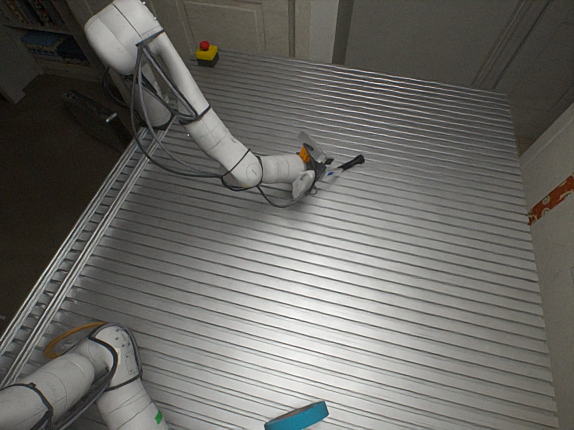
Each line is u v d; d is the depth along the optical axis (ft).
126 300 2.493
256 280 2.580
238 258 2.721
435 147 3.337
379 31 6.320
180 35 4.842
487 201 2.987
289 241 2.763
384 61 6.848
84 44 7.045
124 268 2.627
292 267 2.639
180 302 2.501
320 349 2.311
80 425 2.056
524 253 2.710
